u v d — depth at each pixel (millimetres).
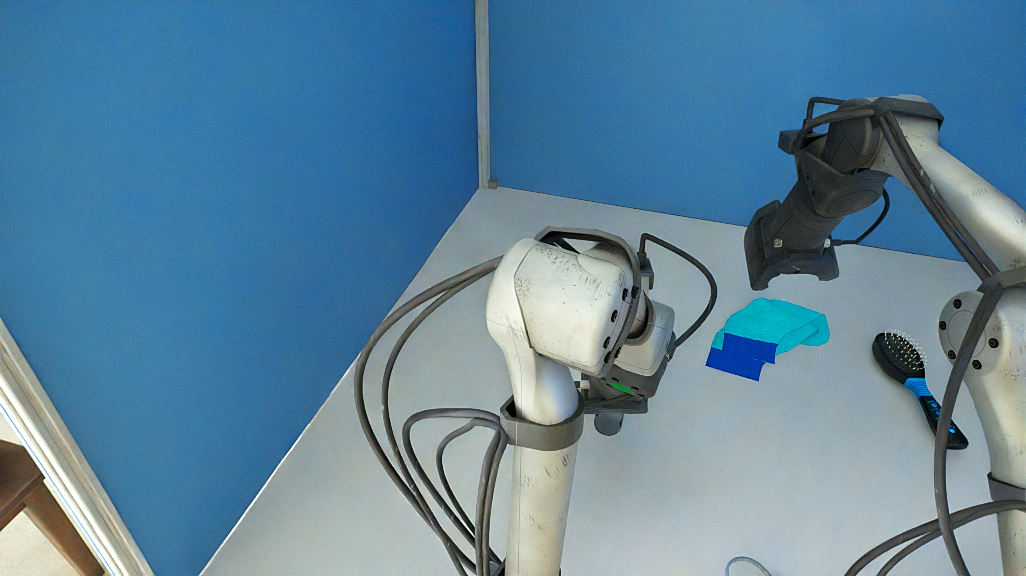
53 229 509
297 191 808
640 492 867
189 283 660
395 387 1007
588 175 1413
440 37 1129
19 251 487
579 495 862
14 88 462
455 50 1203
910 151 565
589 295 370
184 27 593
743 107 1237
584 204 1437
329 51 817
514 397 444
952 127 1156
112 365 589
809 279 1236
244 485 823
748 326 1121
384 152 1010
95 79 519
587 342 370
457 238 1327
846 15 1104
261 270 769
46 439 516
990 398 506
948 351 534
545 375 425
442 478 602
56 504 1488
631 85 1274
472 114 1356
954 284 1230
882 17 1091
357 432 938
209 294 692
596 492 866
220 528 793
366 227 1001
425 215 1217
